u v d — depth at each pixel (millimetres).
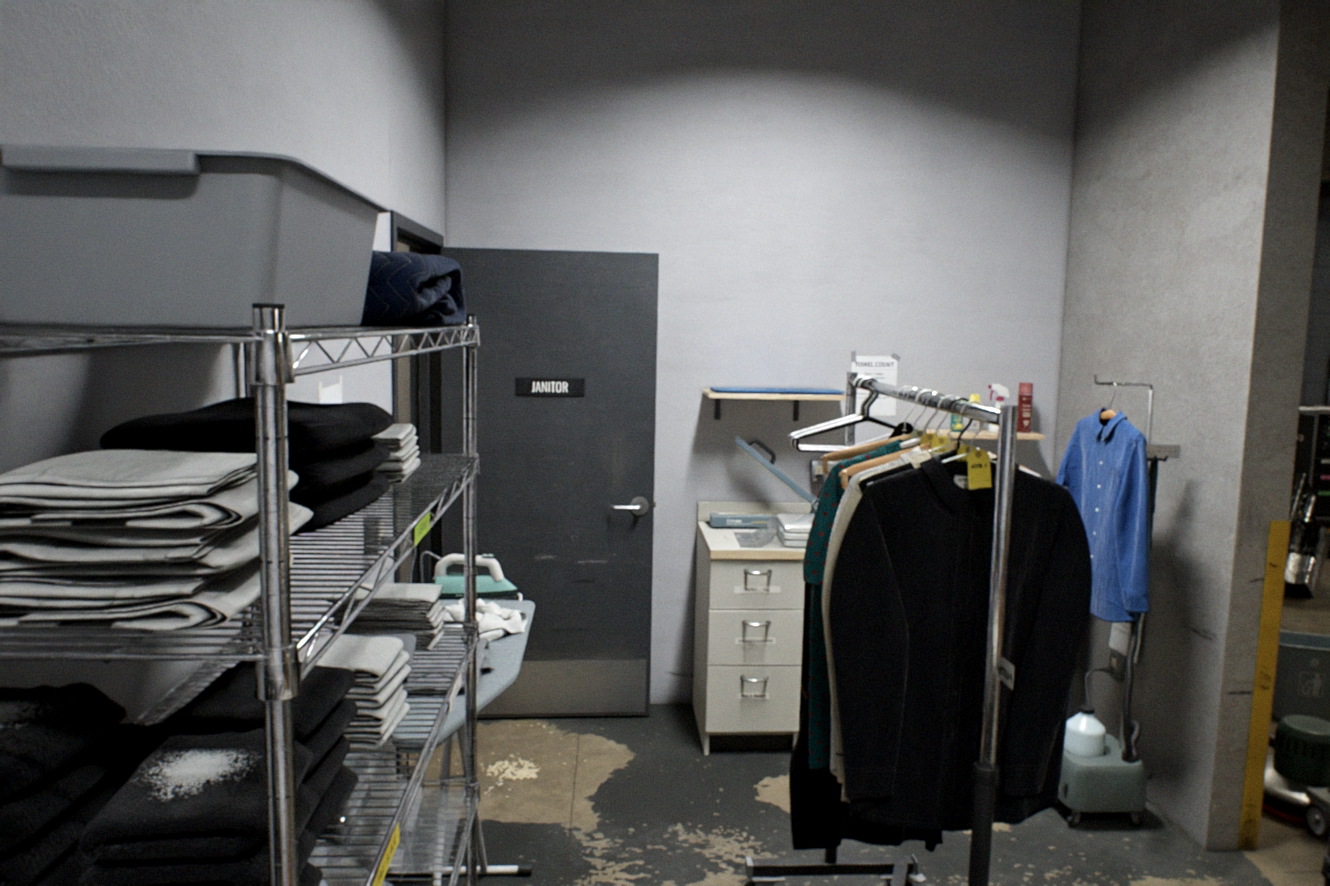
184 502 862
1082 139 4485
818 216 4531
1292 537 6854
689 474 4635
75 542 889
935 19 4459
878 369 4630
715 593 4104
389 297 1468
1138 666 3954
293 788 835
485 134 4396
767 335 4581
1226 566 3403
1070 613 1992
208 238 908
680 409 4596
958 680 2003
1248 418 3312
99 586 862
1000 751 2047
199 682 1683
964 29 4473
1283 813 3732
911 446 2240
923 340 4630
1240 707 3435
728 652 4138
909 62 4475
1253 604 3392
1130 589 3403
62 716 995
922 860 3402
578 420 4393
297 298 1020
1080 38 4510
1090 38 4418
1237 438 3354
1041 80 4522
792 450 4652
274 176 907
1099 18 4338
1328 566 7878
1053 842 3537
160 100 1588
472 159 4405
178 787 937
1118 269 4156
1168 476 3765
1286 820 3722
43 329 789
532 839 3486
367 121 2967
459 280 1888
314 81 2424
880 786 2012
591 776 3982
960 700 2011
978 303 4625
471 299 4285
